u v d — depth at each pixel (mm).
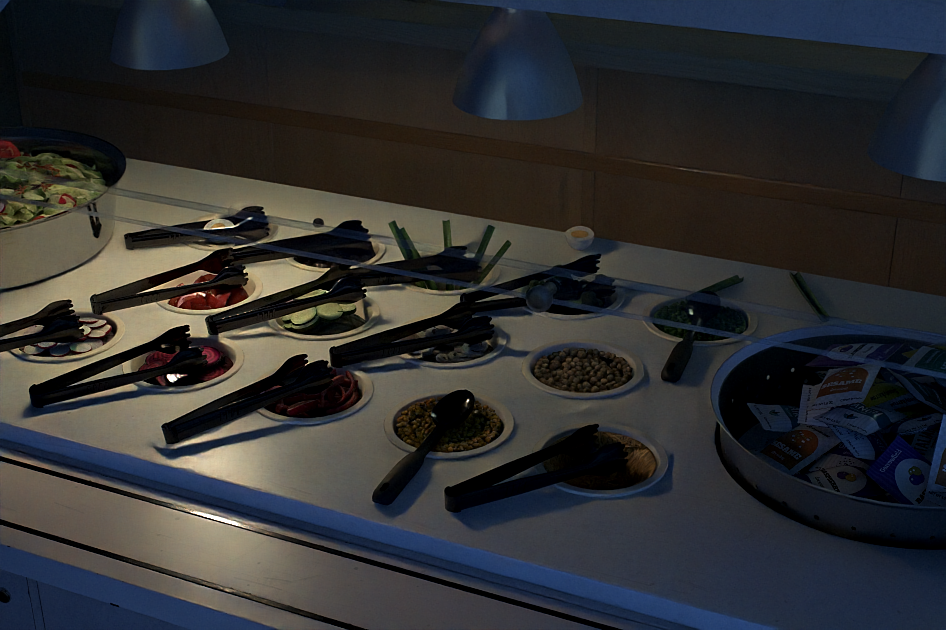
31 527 1648
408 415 1813
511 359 1950
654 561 1536
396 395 1864
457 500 1614
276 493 1661
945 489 1583
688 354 1931
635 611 1501
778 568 1522
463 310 2022
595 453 1677
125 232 2359
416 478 1686
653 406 1832
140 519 1660
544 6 1601
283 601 1521
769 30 1504
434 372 1919
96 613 1921
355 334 2019
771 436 1854
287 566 1576
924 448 1655
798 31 1491
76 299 2132
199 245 2298
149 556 1595
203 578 1558
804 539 1569
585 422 1798
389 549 1602
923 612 1454
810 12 1478
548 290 1361
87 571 1574
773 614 1453
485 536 1580
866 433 1638
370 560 1583
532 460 1698
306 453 1738
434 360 1982
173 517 1663
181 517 1663
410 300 2118
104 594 1578
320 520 1643
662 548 1557
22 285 2165
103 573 1568
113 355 1897
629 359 1944
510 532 1586
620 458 1688
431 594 1529
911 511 1534
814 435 1724
